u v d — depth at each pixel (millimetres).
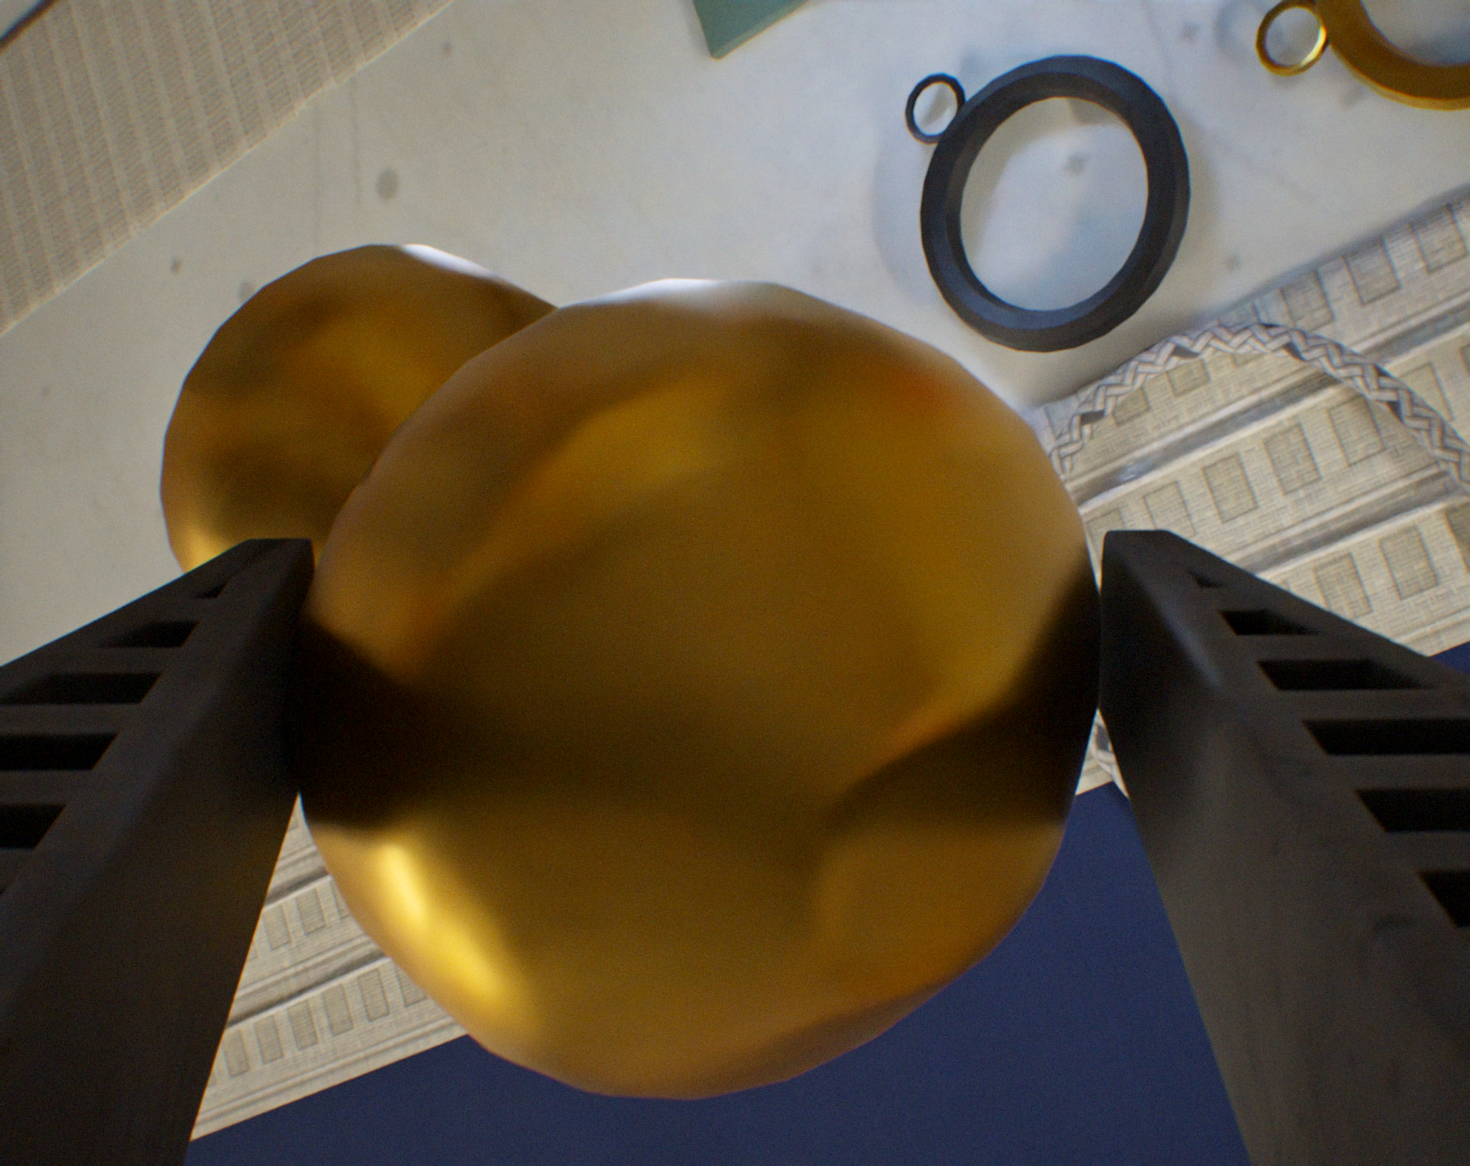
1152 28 432
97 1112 91
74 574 610
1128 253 434
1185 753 119
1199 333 418
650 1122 496
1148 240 423
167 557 589
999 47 451
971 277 448
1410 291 401
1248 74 421
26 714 111
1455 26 399
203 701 113
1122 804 433
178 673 117
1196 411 424
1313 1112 94
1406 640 402
